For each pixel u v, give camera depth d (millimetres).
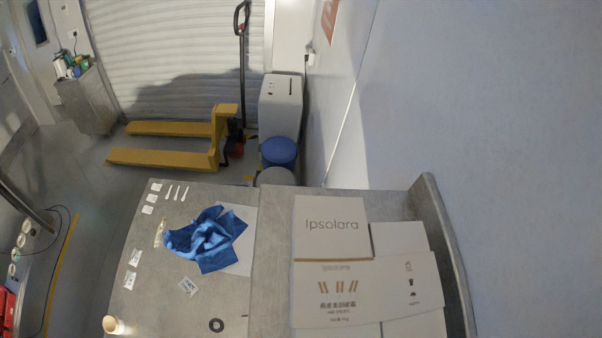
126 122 1946
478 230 144
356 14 497
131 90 1688
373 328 122
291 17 1343
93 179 1492
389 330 121
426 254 161
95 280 979
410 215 231
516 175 110
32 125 1690
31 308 586
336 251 161
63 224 1152
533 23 75
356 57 509
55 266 911
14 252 657
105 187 1467
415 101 263
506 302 92
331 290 140
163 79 1653
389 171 333
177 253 578
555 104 72
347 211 185
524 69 95
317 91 1123
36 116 1746
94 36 1204
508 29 102
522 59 95
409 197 248
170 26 1297
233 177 1704
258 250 193
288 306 162
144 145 1823
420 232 176
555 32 57
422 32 232
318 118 1050
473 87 157
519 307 78
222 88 1755
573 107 57
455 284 144
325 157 838
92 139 1797
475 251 142
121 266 522
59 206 1237
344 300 136
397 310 130
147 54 1440
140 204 678
